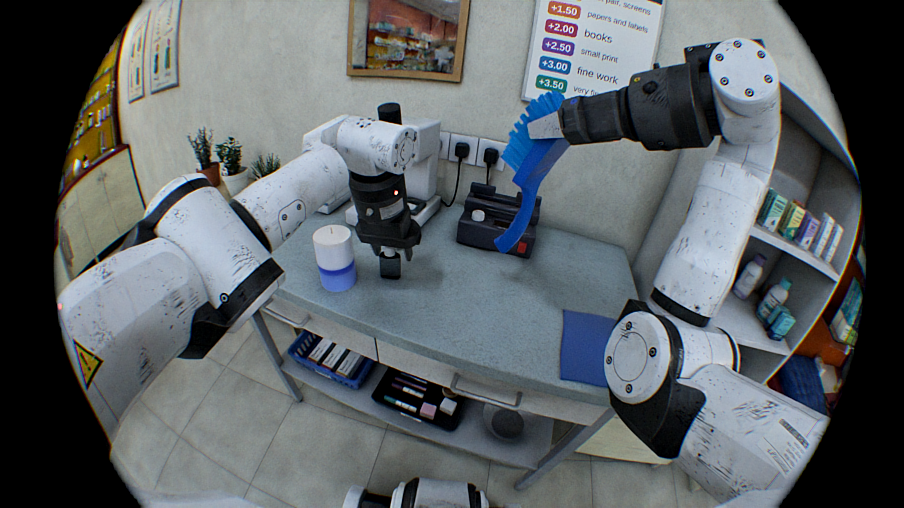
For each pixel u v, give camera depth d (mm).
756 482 80
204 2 732
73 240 1034
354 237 732
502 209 732
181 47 893
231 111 1023
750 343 544
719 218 190
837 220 362
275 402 1110
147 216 152
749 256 696
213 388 1070
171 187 164
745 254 700
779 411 100
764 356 617
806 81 343
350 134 364
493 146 812
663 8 468
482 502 479
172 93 1073
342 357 1025
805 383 578
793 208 390
